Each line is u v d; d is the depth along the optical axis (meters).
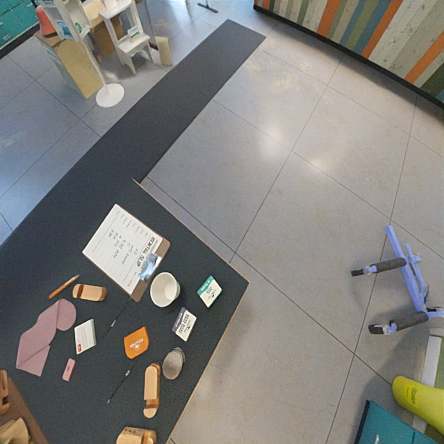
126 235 0.675
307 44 2.448
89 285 0.605
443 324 1.306
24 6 2.256
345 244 1.509
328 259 1.466
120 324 0.581
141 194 0.736
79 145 1.813
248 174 1.719
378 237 1.533
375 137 1.908
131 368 0.535
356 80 2.218
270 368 1.217
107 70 2.207
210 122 1.926
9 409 0.491
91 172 1.701
